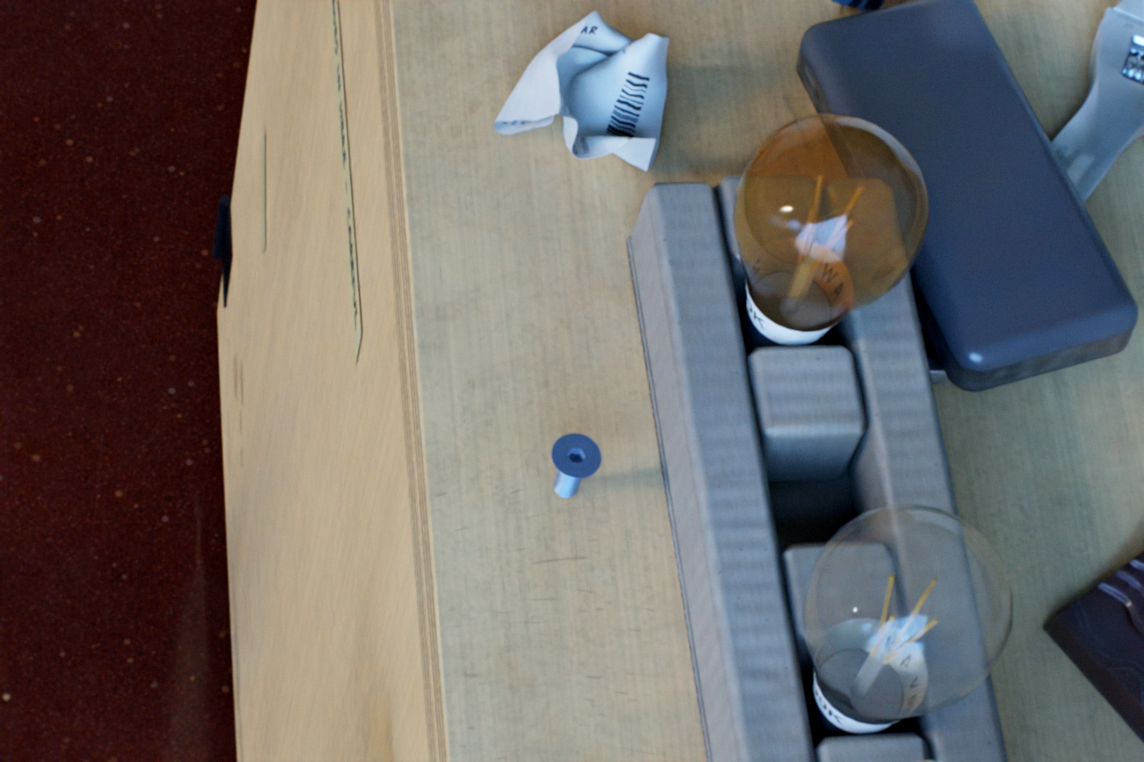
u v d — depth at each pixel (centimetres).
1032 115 107.3
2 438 198.0
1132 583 100.9
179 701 191.2
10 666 190.4
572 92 107.0
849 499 101.2
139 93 212.7
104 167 209.3
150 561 195.6
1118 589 100.7
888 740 93.2
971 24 109.2
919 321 104.8
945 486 97.9
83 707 189.9
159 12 216.3
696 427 97.5
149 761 188.9
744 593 94.8
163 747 189.5
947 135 106.4
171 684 191.7
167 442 199.9
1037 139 106.6
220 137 212.0
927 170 105.5
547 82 104.7
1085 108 110.1
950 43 108.6
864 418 98.9
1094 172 108.7
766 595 94.9
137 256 206.3
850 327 100.6
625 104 106.0
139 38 215.0
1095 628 100.2
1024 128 106.8
